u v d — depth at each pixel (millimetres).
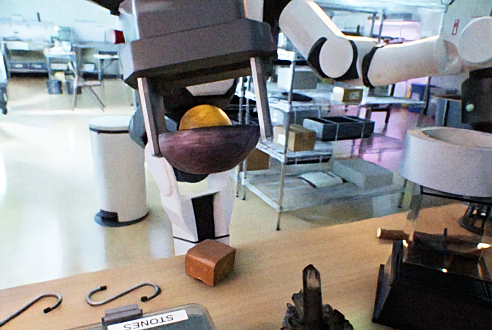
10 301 421
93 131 2425
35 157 3939
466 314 386
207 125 274
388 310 414
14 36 10144
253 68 285
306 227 2748
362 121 3172
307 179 3023
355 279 494
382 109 6722
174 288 457
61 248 2315
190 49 278
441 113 1472
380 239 601
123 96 8136
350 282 487
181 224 911
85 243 2384
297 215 2933
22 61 10425
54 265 2143
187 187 3367
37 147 4277
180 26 281
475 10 7064
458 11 7360
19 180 3318
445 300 391
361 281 491
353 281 490
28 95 7605
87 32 10819
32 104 6715
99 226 2603
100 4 656
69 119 5726
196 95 795
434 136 431
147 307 423
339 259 539
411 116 7638
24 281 1993
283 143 2666
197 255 468
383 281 473
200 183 3477
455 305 388
